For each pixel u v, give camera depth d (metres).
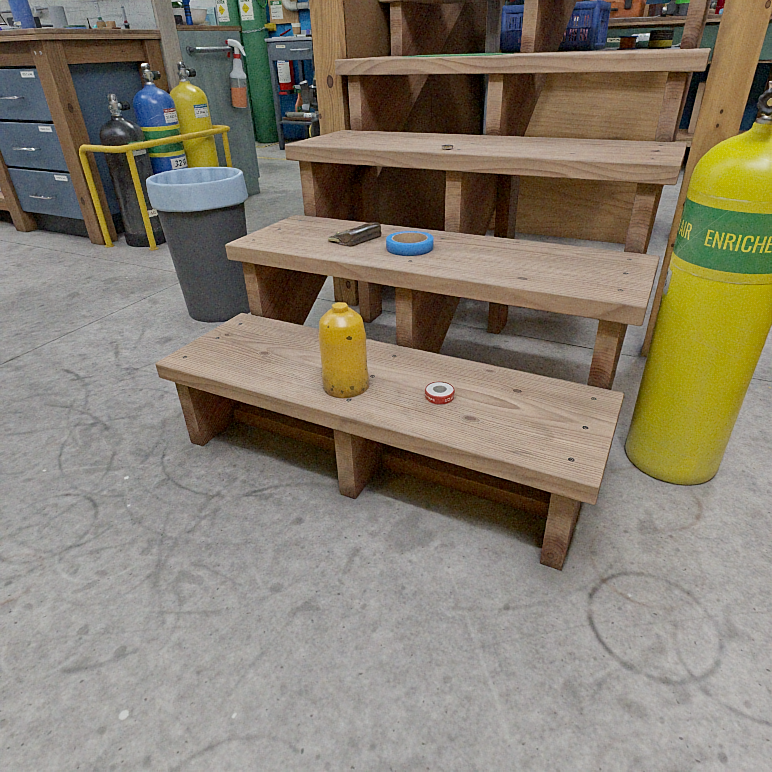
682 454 1.080
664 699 0.759
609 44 3.487
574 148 1.224
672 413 1.052
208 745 0.726
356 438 1.053
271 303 1.389
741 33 1.152
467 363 1.136
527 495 1.054
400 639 0.848
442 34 1.921
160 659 0.831
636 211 1.120
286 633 0.862
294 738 0.730
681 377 1.012
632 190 2.325
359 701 0.769
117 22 2.742
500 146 1.277
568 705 0.756
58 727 0.751
